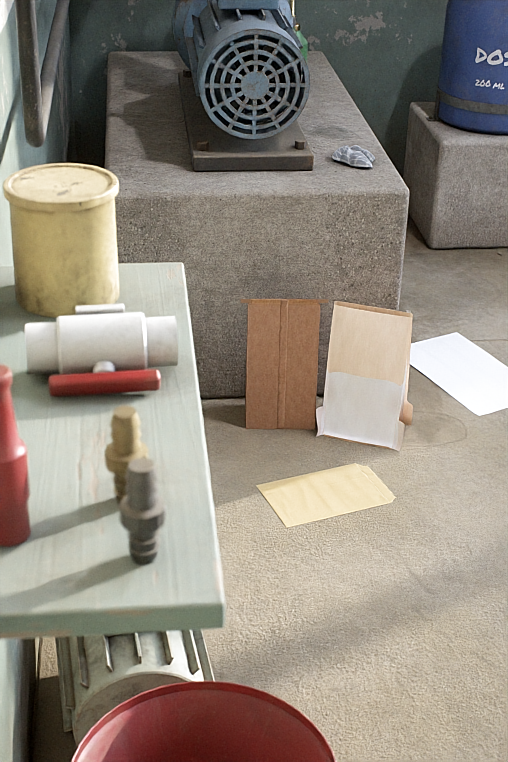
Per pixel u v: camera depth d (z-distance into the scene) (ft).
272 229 6.625
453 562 5.813
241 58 6.472
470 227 9.237
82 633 2.353
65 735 4.758
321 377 7.157
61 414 2.982
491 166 8.992
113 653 4.345
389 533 6.012
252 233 6.625
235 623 5.381
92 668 4.341
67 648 4.589
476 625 5.405
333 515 6.135
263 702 3.900
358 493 6.312
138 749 3.918
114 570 2.437
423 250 9.305
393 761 4.677
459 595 5.591
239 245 6.654
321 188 6.565
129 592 2.376
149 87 8.315
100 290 3.472
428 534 6.012
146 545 2.422
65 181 3.434
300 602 5.521
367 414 6.706
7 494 2.418
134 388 3.055
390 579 5.686
